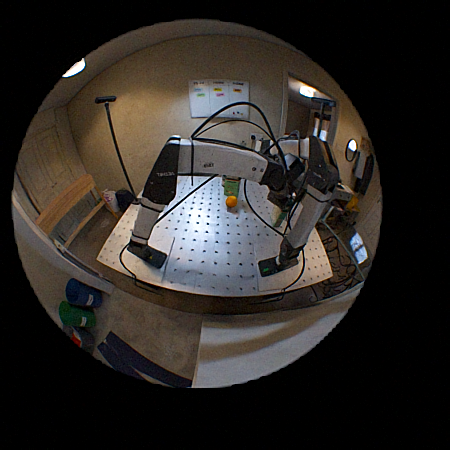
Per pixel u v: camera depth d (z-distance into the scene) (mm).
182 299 912
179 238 523
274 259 375
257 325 294
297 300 676
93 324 472
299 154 222
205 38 348
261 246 447
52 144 760
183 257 451
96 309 656
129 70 618
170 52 501
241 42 323
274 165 209
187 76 730
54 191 1001
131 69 612
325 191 157
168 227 573
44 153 653
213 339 173
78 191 1085
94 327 460
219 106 927
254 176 227
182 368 310
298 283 284
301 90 966
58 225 1087
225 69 626
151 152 1399
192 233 541
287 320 244
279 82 568
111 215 1855
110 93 804
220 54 497
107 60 356
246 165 215
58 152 942
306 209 230
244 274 375
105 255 439
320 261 320
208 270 404
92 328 437
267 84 635
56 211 767
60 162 1038
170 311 810
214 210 646
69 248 1222
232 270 394
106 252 453
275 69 468
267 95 724
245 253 442
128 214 656
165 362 354
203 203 695
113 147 1376
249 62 504
